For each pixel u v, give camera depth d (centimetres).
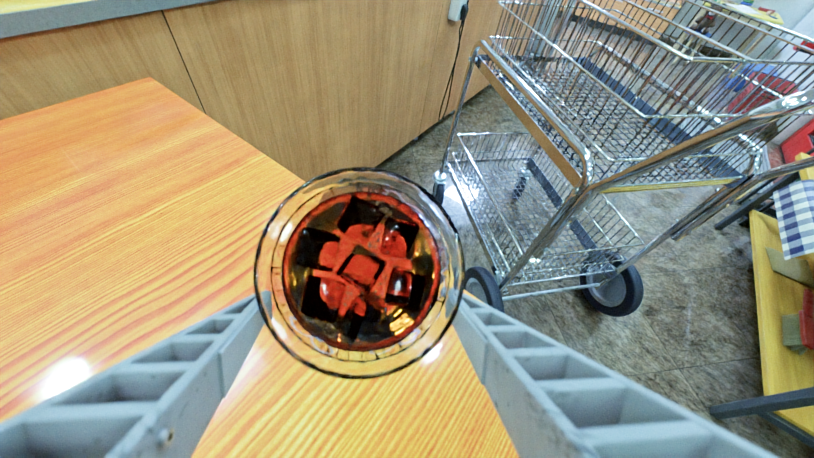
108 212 32.5
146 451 5.5
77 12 48.1
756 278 122.2
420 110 163.6
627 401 7.2
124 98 46.1
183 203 34.3
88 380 6.8
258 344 25.5
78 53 51.4
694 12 350.2
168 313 26.4
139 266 28.9
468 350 10.5
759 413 90.9
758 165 69.8
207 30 64.8
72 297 26.4
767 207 155.7
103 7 50.1
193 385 7.0
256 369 24.3
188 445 6.8
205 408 7.6
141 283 27.8
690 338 119.9
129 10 52.8
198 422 7.3
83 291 26.8
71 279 27.4
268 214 34.5
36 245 29.2
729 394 107.3
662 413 6.5
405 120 156.1
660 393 105.3
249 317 10.4
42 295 26.2
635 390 7.0
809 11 303.4
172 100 47.0
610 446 5.5
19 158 36.2
